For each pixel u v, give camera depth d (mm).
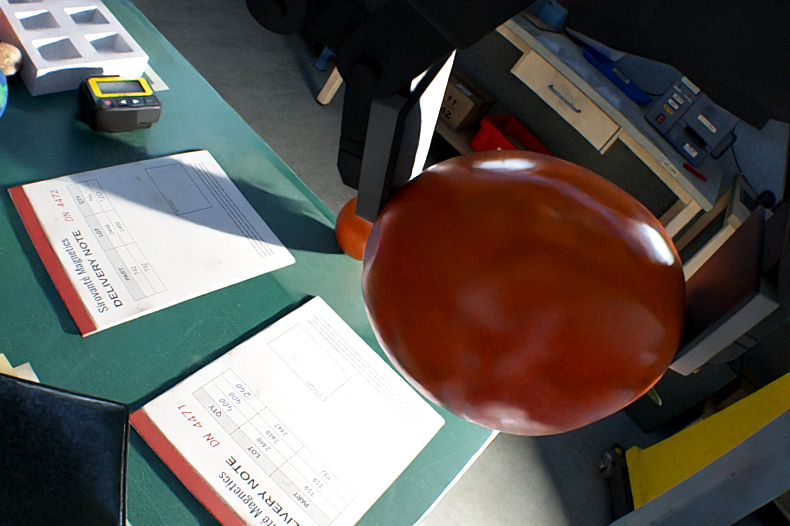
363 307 542
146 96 520
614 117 1769
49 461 290
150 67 606
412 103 102
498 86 2668
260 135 2006
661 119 1883
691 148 1866
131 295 410
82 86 481
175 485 340
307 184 1965
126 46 562
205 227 497
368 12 91
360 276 568
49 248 391
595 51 2220
